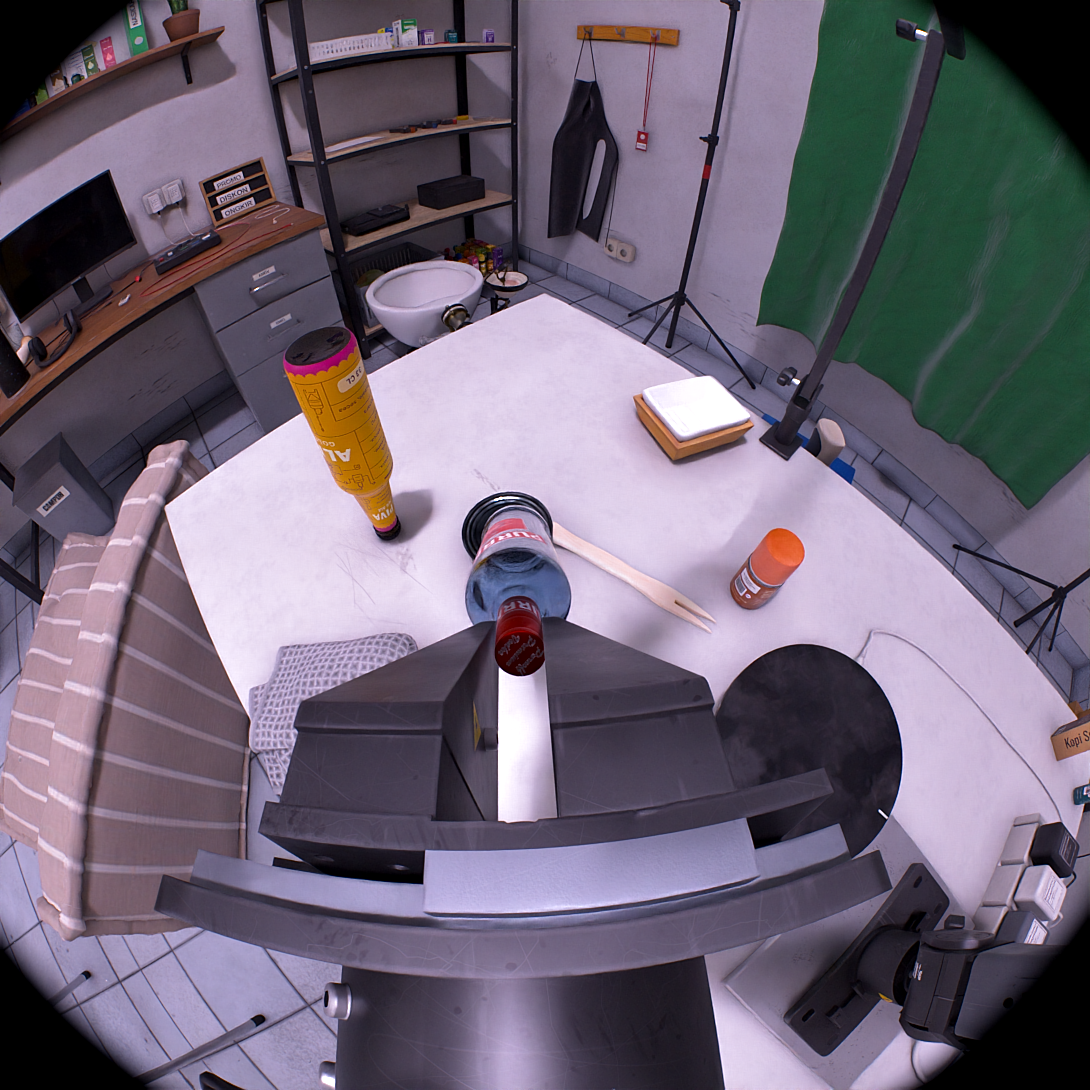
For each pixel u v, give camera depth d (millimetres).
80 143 618
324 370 265
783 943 241
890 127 630
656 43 1023
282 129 1133
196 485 501
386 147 1209
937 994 114
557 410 568
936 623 406
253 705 343
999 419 846
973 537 1301
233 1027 535
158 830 554
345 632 403
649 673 73
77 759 437
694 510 486
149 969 568
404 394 585
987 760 310
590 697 66
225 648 387
